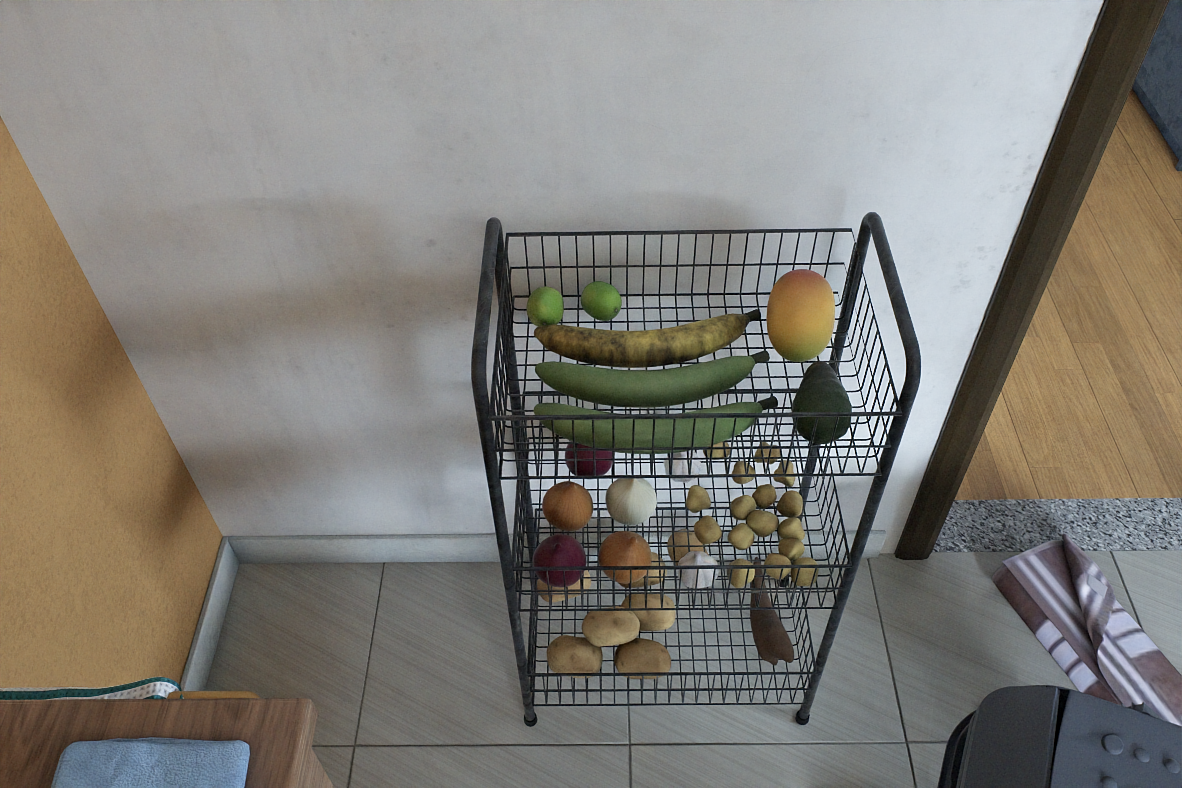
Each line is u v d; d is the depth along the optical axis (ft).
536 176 4.078
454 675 5.702
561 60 3.691
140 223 4.264
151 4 3.532
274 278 4.496
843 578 4.382
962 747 4.651
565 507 4.616
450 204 4.185
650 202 4.175
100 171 4.065
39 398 4.115
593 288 4.196
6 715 2.559
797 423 3.754
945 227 4.271
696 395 3.881
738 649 5.775
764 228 4.277
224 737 2.509
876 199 4.161
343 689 5.659
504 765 5.356
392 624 5.922
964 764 4.286
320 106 3.838
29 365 4.047
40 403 4.122
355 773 5.342
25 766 2.470
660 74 3.733
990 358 4.804
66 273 4.332
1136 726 4.067
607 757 5.375
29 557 4.031
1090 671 5.426
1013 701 4.275
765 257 4.398
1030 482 6.511
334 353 4.859
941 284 4.515
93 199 4.170
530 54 3.673
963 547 6.196
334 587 6.096
